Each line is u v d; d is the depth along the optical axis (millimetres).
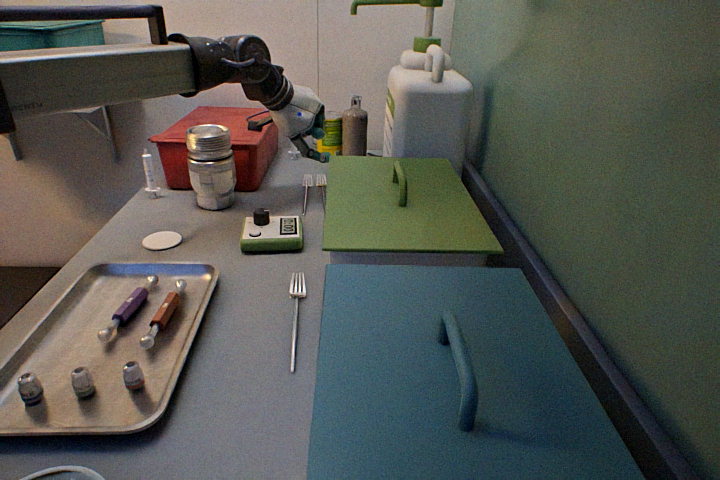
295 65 1090
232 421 434
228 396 460
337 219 546
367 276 440
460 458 272
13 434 393
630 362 396
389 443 279
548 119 560
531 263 572
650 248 373
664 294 356
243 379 480
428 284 432
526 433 289
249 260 686
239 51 667
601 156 445
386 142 897
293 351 511
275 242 698
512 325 383
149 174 844
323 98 1128
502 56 724
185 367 492
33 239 1287
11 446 403
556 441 285
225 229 770
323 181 974
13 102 474
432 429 289
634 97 396
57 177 1204
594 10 462
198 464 394
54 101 503
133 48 557
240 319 565
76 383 441
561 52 530
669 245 352
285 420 437
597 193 451
